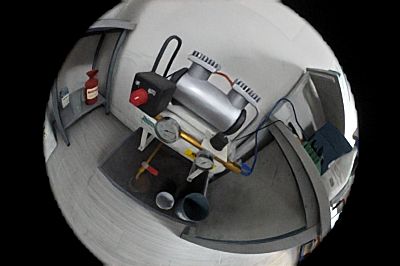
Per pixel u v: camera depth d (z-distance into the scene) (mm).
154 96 158
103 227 178
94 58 279
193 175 440
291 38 141
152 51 375
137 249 214
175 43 342
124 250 151
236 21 206
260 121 500
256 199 329
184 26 269
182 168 492
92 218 157
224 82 434
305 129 418
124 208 371
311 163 135
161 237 367
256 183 388
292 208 163
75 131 324
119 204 365
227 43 307
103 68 432
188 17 225
